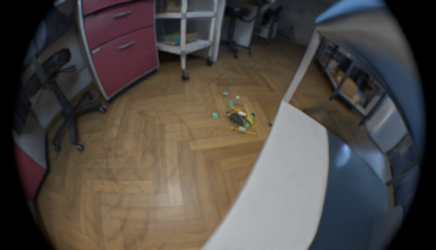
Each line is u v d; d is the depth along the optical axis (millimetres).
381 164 755
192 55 1443
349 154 506
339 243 200
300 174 415
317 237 248
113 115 740
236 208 330
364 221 223
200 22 1055
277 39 3507
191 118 815
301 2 3199
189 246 379
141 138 674
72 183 366
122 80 773
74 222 226
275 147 481
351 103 1120
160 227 412
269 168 423
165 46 939
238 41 1943
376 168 708
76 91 724
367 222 209
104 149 576
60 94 370
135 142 651
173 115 811
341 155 494
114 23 435
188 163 633
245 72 1301
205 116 840
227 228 289
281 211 327
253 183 384
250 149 730
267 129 841
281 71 1525
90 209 336
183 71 1018
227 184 591
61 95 382
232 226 294
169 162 619
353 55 283
